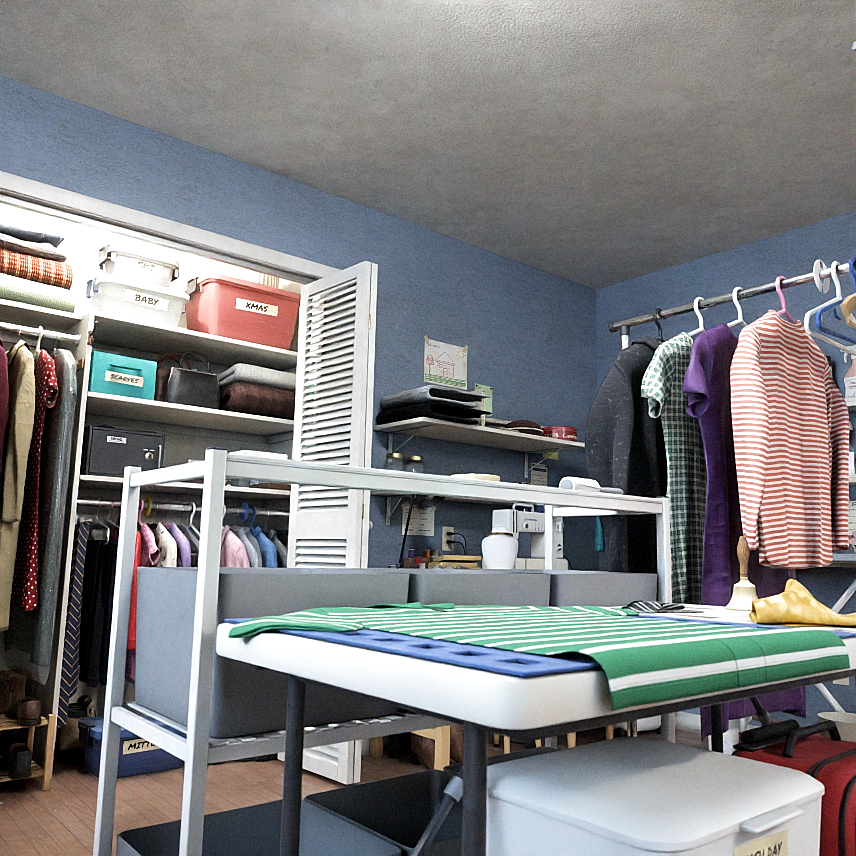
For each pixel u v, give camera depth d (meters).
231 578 1.207
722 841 0.894
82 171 2.808
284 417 3.688
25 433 2.771
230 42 2.471
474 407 3.753
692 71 2.565
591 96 2.720
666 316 2.369
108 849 1.387
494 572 1.822
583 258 4.204
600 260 4.227
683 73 2.577
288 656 0.955
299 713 1.056
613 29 2.370
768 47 2.434
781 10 2.267
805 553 2.010
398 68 2.587
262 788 2.785
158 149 3.004
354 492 2.967
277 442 3.988
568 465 4.349
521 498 1.634
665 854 0.844
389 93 2.730
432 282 3.844
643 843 0.850
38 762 2.918
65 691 2.921
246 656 1.037
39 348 3.396
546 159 3.162
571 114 2.834
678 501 2.092
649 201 3.513
